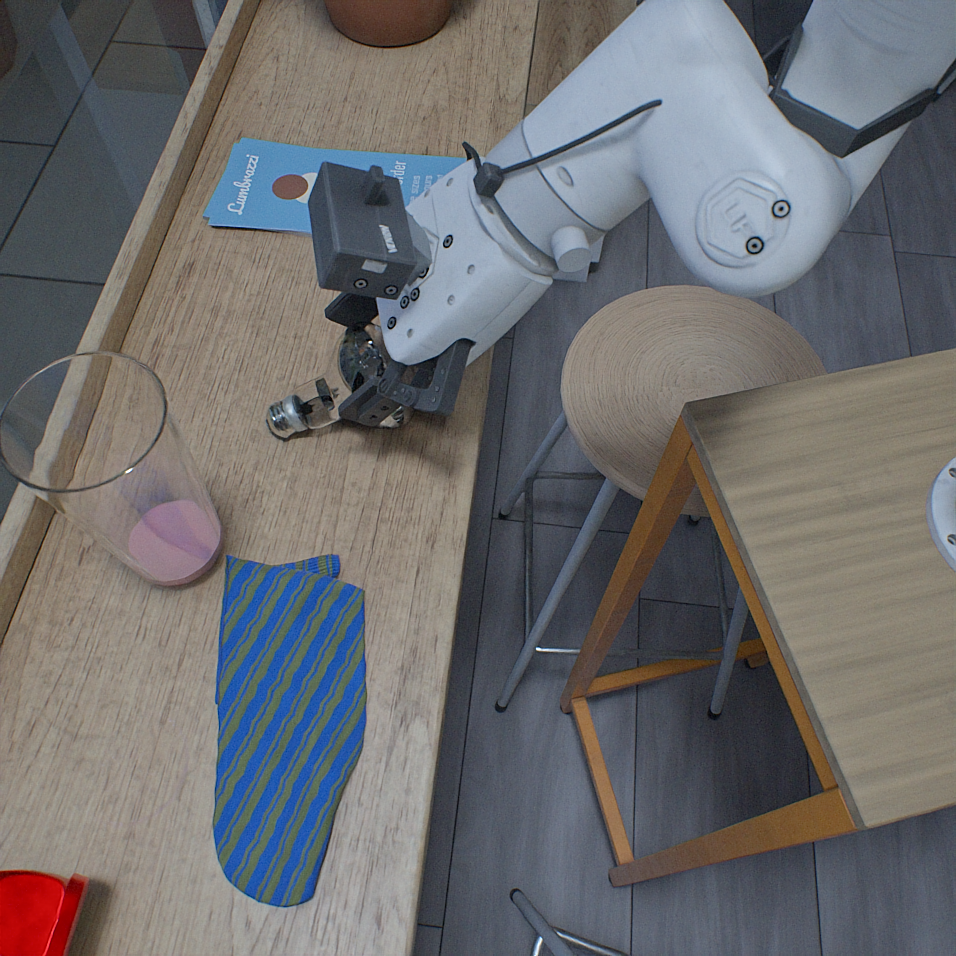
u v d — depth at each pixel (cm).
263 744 49.4
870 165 43.9
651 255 202.1
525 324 191.6
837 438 61.8
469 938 132.0
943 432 62.2
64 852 46.7
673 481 69.5
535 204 42.4
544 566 162.7
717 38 36.3
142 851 46.8
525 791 142.6
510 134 43.5
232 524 56.6
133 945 44.6
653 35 37.3
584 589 160.4
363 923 45.1
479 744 146.3
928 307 194.9
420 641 52.7
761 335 96.2
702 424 62.4
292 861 45.7
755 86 36.6
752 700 150.4
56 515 56.8
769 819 63.4
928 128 224.9
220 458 59.1
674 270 199.8
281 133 75.5
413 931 45.3
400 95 78.1
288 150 73.5
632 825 140.1
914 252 203.2
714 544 138.0
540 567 162.6
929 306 195.0
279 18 83.7
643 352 95.0
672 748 146.2
